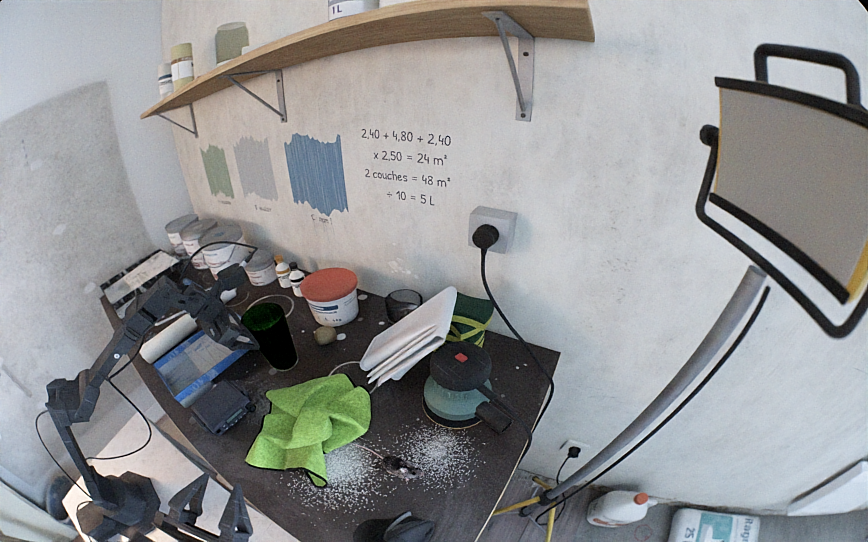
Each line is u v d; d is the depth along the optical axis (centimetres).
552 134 42.5
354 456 46.2
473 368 46.0
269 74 58.2
